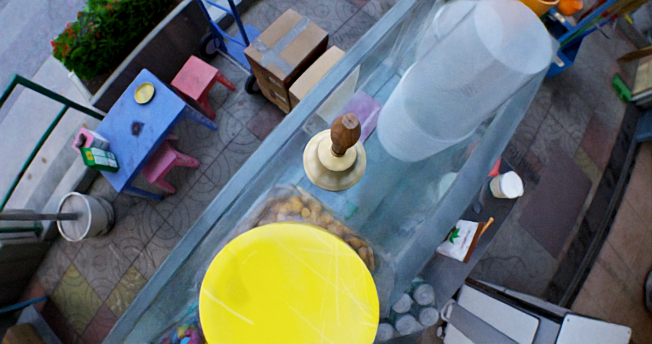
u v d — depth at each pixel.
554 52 0.395
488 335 0.960
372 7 1.840
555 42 0.398
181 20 1.437
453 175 0.723
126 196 1.640
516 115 0.376
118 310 1.535
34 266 1.529
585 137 1.730
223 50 1.782
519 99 0.401
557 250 1.606
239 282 0.145
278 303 0.144
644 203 1.661
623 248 1.610
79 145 1.124
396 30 0.506
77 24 1.068
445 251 0.647
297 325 0.142
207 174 1.666
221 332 0.141
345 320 0.143
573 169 1.688
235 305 0.144
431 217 0.356
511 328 0.872
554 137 1.725
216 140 1.695
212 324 0.141
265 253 0.148
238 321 0.142
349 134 0.208
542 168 1.691
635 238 1.620
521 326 0.828
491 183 0.802
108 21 1.116
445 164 0.832
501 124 0.374
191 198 1.644
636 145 1.731
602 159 1.708
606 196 1.667
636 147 1.728
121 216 1.622
